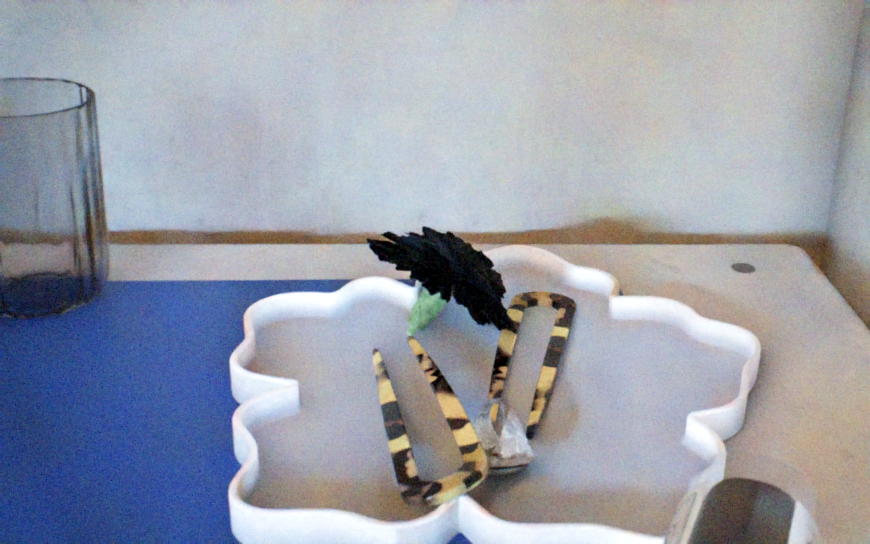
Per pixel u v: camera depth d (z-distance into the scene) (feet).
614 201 2.420
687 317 1.752
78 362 1.559
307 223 2.316
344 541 1.220
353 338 1.656
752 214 2.492
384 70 2.218
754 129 2.411
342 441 1.405
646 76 2.319
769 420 1.559
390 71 2.220
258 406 1.414
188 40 2.128
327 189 2.294
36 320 1.661
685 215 2.464
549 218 2.409
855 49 2.377
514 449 1.325
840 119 2.438
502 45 2.240
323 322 1.695
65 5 2.064
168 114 2.177
